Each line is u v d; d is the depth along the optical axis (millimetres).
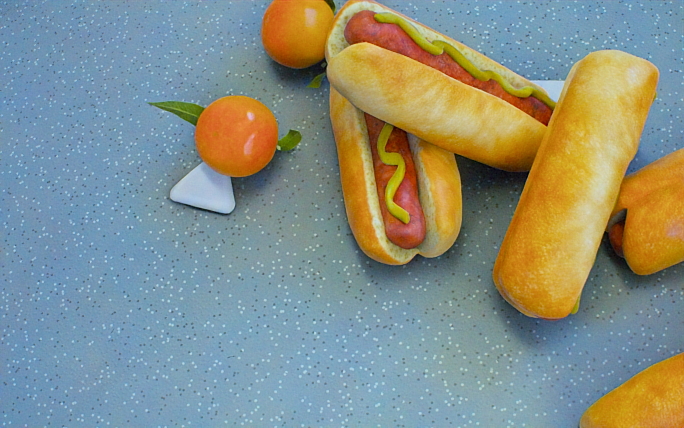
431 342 541
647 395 461
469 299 550
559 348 530
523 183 579
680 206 503
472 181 584
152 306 573
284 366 546
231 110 566
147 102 583
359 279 564
